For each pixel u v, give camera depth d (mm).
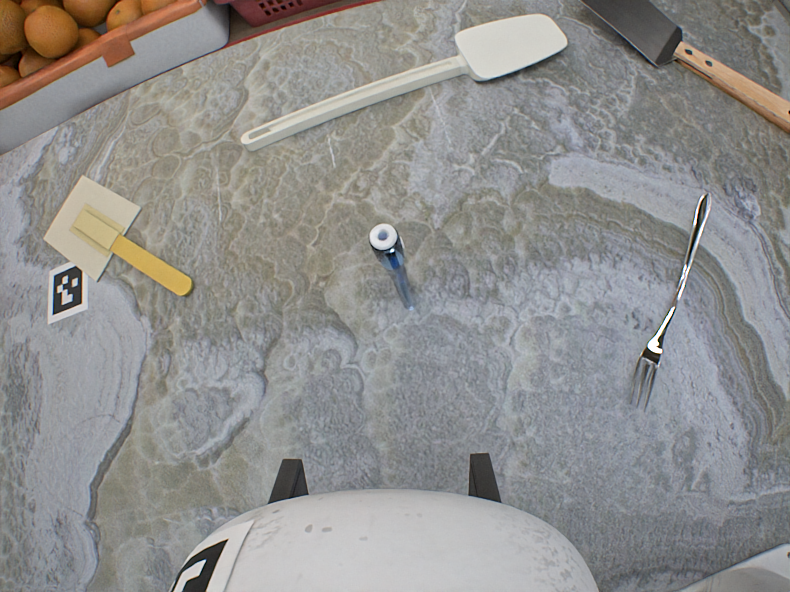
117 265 423
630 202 367
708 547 283
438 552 59
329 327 374
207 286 400
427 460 336
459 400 344
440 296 368
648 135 382
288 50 469
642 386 315
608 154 382
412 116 419
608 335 341
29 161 499
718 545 282
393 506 68
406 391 352
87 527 354
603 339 341
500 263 369
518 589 54
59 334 413
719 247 345
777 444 294
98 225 433
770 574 251
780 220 342
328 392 360
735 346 322
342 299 379
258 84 460
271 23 617
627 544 296
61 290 428
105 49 540
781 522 277
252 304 389
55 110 605
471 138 404
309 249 395
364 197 402
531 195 381
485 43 415
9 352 419
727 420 308
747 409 307
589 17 431
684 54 389
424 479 332
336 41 462
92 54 539
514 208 380
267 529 66
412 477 334
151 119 473
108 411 382
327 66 453
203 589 57
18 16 492
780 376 308
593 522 305
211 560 62
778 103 360
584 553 300
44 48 508
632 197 368
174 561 336
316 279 387
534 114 403
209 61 485
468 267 372
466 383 347
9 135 613
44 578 344
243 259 402
